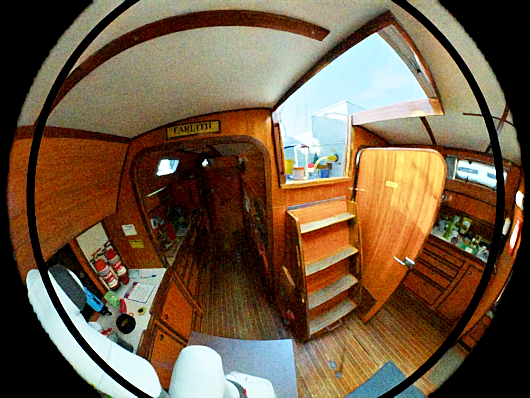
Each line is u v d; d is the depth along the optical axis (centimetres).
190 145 61.9
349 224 99.3
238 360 27.6
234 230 297.6
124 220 58.3
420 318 48.9
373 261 84.0
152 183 98.6
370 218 90.4
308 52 23.3
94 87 9.8
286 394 14.0
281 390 15.7
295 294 85.6
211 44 17.3
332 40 17.3
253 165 111.6
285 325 96.8
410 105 40.0
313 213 91.9
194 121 59.5
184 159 164.9
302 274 72.6
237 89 42.4
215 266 185.3
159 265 73.3
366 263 91.6
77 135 16.0
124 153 48.6
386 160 70.5
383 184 76.0
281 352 31.0
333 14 9.7
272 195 84.9
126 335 21.9
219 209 428.6
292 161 136.1
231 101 52.7
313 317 83.1
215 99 46.8
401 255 58.9
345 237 98.9
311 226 84.2
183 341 51.3
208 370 10.5
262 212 99.7
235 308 117.9
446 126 31.6
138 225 62.5
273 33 16.8
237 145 91.6
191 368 9.6
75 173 20.0
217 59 23.1
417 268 79.4
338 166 115.3
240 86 40.5
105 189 41.3
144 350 20.2
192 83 30.6
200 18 9.4
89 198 30.6
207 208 262.7
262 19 12.4
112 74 11.0
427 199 43.3
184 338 52.5
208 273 169.7
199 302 105.2
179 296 73.9
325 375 41.9
